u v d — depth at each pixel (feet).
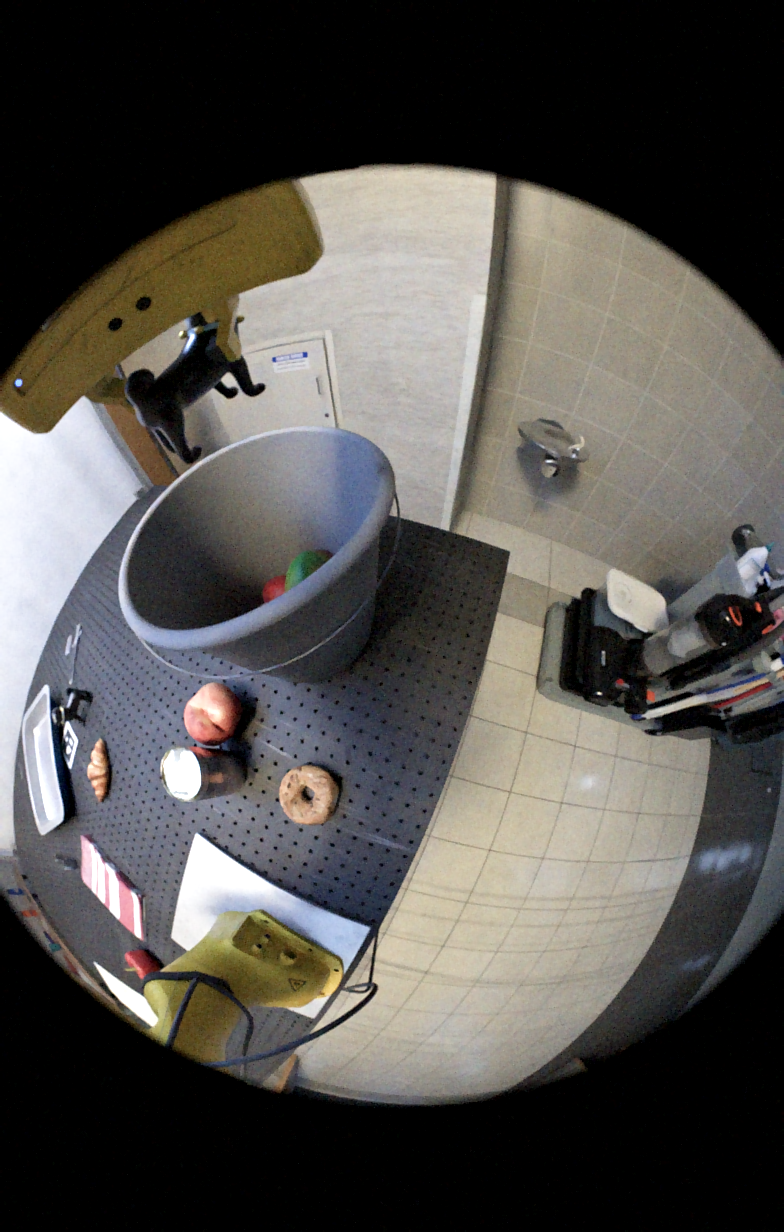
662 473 2.971
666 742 3.737
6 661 0.837
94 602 1.584
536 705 4.198
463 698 1.344
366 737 1.233
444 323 1.726
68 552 1.521
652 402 2.059
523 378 2.878
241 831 1.017
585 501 4.423
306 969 0.584
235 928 0.636
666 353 1.187
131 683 1.302
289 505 1.183
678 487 2.956
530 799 3.585
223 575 1.176
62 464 0.991
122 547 1.843
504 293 1.633
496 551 1.673
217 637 0.494
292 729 1.241
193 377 0.272
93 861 0.687
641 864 2.768
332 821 1.069
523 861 3.160
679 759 3.548
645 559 4.745
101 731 1.146
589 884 2.806
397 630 1.450
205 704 1.035
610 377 2.144
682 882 2.251
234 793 1.083
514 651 4.585
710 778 3.210
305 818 0.999
